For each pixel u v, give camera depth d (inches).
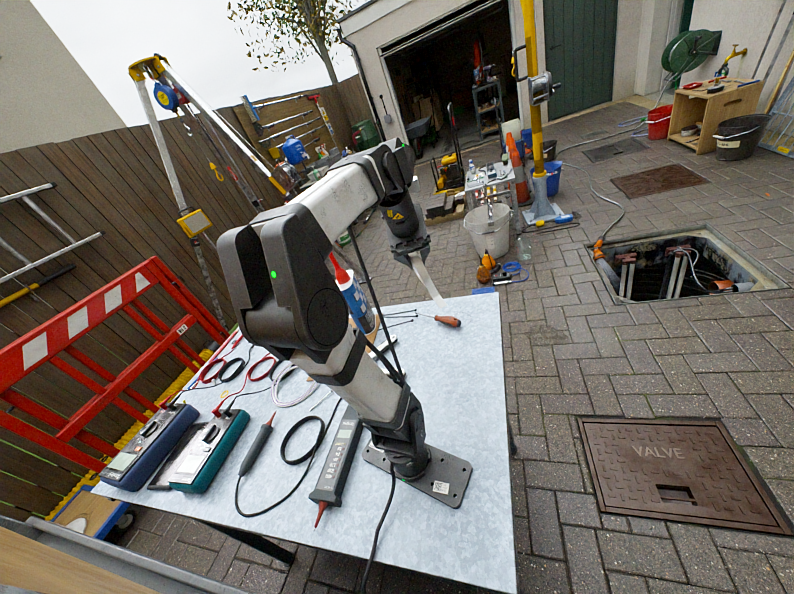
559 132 175.50
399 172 16.76
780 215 67.69
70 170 76.82
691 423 42.73
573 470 43.15
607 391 50.18
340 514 19.29
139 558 18.07
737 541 32.89
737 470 37.36
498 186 140.80
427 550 16.29
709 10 116.21
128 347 83.34
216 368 38.57
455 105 402.24
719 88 91.10
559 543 37.57
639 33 167.14
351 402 14.67
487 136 230.98
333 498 19.24
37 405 56.27
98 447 63.31
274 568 46.38
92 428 74.42
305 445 24.44
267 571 46.26
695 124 112.09
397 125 224.06
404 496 18.84
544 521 39.74
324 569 43.96
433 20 184.28
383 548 17.05
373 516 18.54
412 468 18.38
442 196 133.05
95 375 76.21
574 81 189.01
